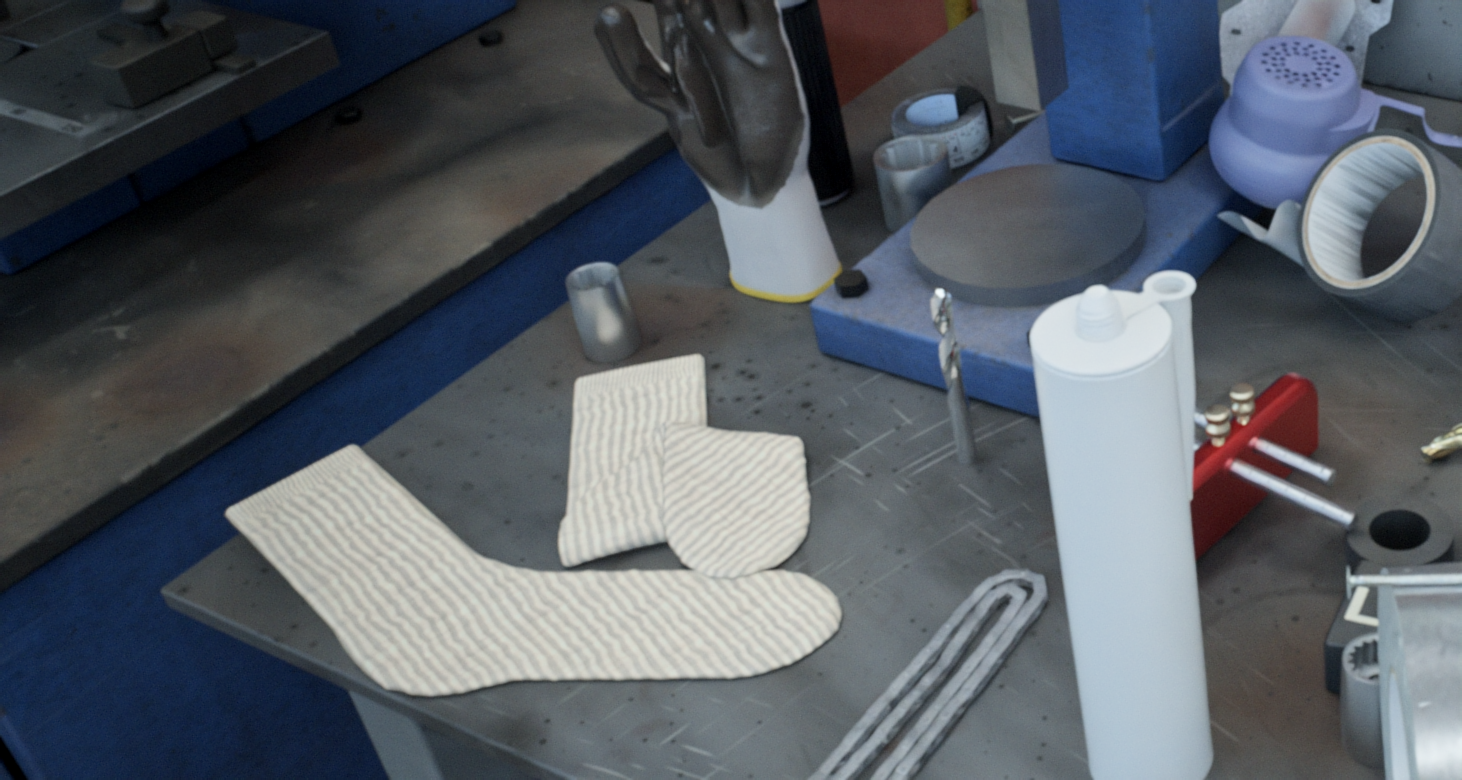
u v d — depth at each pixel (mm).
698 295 1037
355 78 1388
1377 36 1181
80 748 1029
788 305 1023
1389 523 807
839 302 959
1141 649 664
